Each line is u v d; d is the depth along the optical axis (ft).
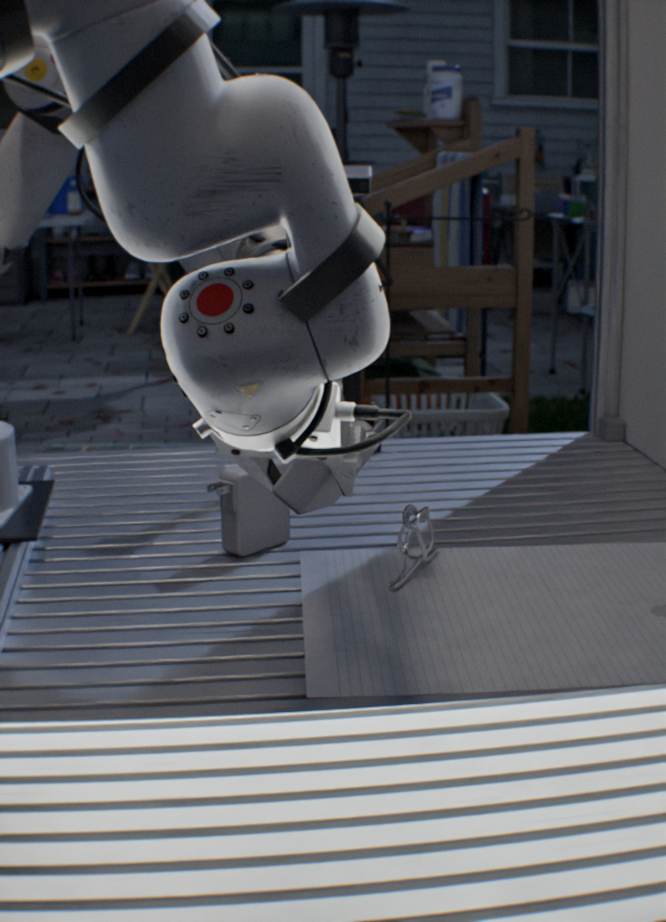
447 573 3.353
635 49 4.357
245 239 3.033
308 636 2.932
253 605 3.136
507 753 2.383
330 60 21.119
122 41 1.739
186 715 2.518
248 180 1.852
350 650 2.850
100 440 14.798
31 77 3.019
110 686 2.676
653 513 3.876
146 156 1.824
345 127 21.539
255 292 1.977
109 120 1.796
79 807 2.157
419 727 2.468
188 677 2.702
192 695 2.612
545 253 25.597
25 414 16.261
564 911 1.823
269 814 2.134
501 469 4.406
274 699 2.626
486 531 3.711
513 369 11.165
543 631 2.948
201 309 1.971
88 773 2.264
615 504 3.976
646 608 3.080
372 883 1.922
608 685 2.640
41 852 1.983
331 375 2.062
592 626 2.972
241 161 1.836
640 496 4.064
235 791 2.214
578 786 2.215
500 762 2.317
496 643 2.882
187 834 2.084
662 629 2.942
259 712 2.536
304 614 3.068
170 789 2.215
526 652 2.827
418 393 11.065
